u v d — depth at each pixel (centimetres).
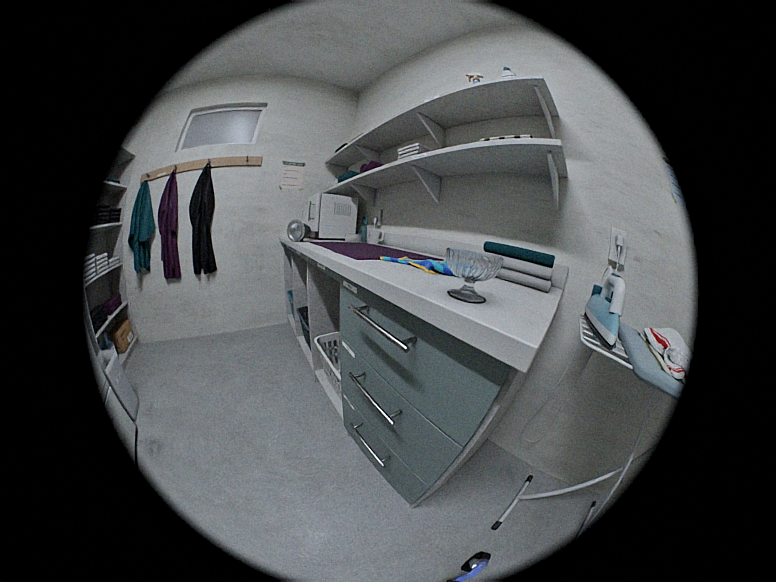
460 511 42.1
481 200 77.8
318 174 162.0
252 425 72.4
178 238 95.3
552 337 59.3
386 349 41.7
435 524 37.1
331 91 127.4
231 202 120.9
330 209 131.5
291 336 166.0
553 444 51.0
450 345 28.0
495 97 43.6
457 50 50.8
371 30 44.3
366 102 137.0
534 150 38.6
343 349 61.9
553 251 56.6
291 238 108.0
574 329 51.6
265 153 123.0
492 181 71.4
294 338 163.8
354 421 65.6
